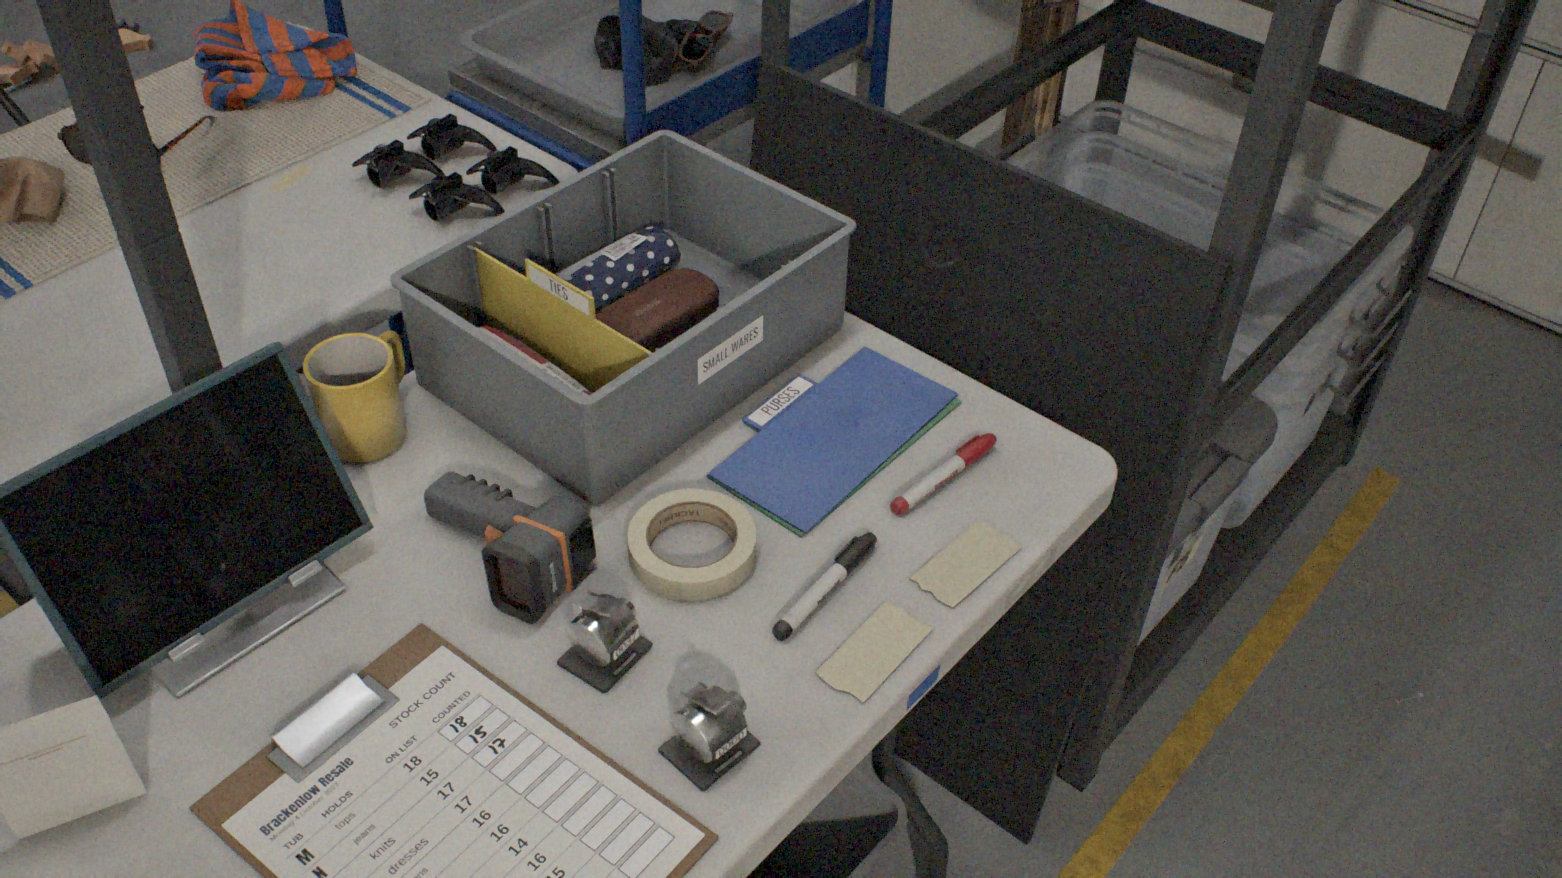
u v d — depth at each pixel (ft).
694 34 6.002
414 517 4.054
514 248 4.543
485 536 3.862
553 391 3.903
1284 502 7.305
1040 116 9.177
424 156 5.504
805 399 4.461
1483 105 6.460
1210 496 5.785
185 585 3.563
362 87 5.880
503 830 3.291
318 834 3.265
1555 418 8.269
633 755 3.475
